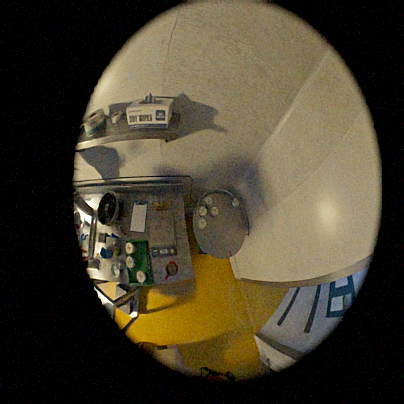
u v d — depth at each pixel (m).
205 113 0.450
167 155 0.549
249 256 1.049
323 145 0.350
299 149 0.530
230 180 1.112
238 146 0.743
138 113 0.176
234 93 0.401
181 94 0.313
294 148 0.568
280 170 0.706
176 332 0.410
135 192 0.533
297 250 0.525
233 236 0.828
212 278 1.153
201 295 0.931
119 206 0.366
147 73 0.146
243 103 0.463
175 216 0.664
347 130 0.163
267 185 0.841
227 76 0.315
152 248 0.423
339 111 0.177
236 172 1.027
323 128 0.324
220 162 0.822
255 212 0.986
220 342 0.512
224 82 0.339
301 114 0.456
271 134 0.727
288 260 0.583
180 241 0.593
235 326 0.761
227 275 1.274
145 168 0.517
